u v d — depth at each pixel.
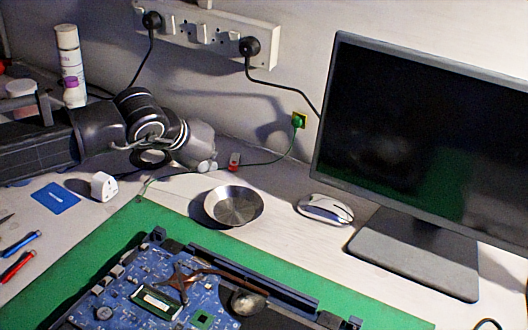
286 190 0.903
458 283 0.723
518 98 0.590
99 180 0.813
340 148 0.753
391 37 0.770
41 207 0.805
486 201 0.674
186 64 1.008
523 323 0.681
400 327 0.661
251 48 0.841
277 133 0.985
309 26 0.830
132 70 1.095
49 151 0.590
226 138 1.036
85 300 0.639
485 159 0.648
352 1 0.770
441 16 0.715
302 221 0.834
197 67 0.997
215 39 0.897
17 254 0.713
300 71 0.884
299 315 0.655
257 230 0.806
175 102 1.080
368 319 0.669
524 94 0.585
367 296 0.704
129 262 0.700
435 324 0.669
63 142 0.596
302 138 0.960
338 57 0.685
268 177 0.932
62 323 0.608
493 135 0.627
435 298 0.712
